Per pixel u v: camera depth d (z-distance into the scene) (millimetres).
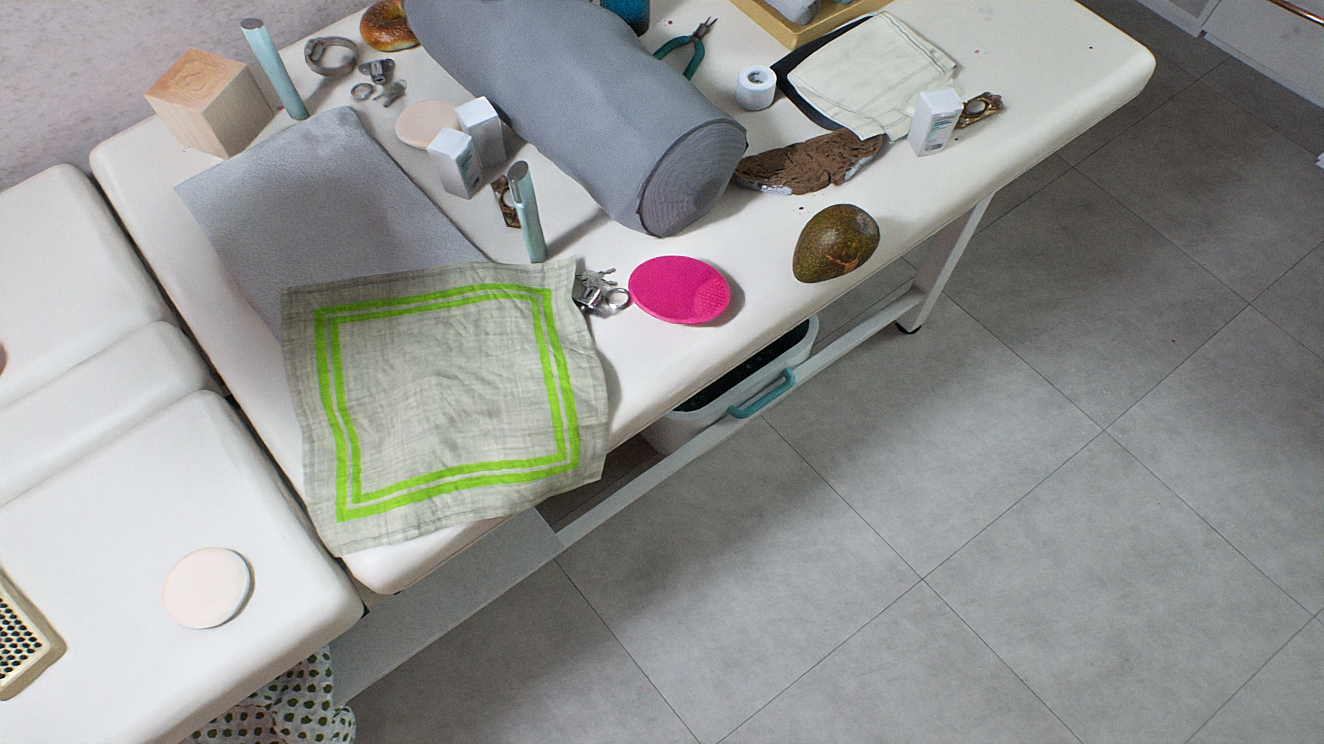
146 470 853
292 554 811
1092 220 1785
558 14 917
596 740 1356
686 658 1409
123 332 940
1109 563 1460
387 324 898
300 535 826
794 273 917
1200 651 1387
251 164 989
